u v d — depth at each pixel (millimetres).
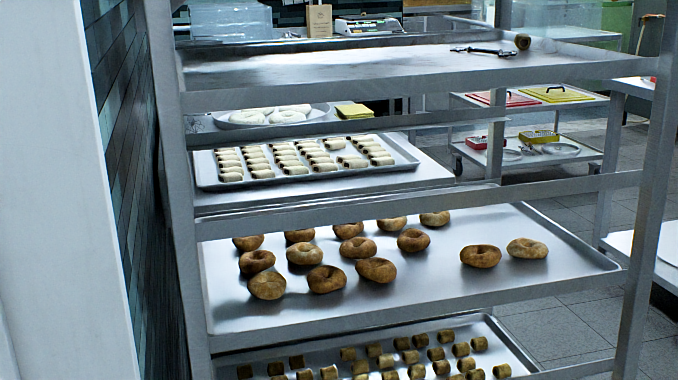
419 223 1117
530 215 1121
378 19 3915
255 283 882
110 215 541
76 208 525
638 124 5031
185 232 681
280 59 1000
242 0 3950
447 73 722
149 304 818
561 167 4070
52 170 510
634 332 899
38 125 496
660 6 4465
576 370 928
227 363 1234
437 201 774
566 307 2454
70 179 516
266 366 1228
